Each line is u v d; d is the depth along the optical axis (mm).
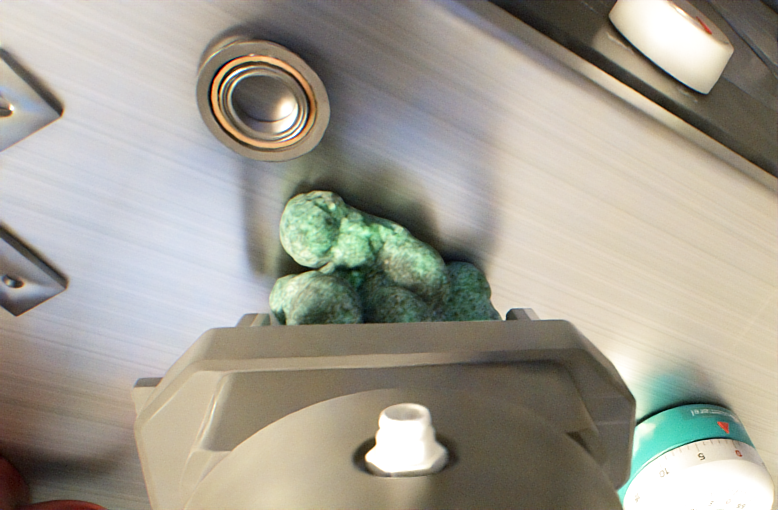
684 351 365
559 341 217
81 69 224
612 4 382
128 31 221
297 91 236
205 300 284
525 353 210
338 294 249
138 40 223
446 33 243
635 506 377
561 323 229
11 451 307
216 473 142
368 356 201
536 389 196
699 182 304
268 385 188
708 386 385
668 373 372
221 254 274
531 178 284
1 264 252
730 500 375
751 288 348
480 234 295
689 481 363
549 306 326
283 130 243
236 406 178
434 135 264
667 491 365
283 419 143
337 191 269
